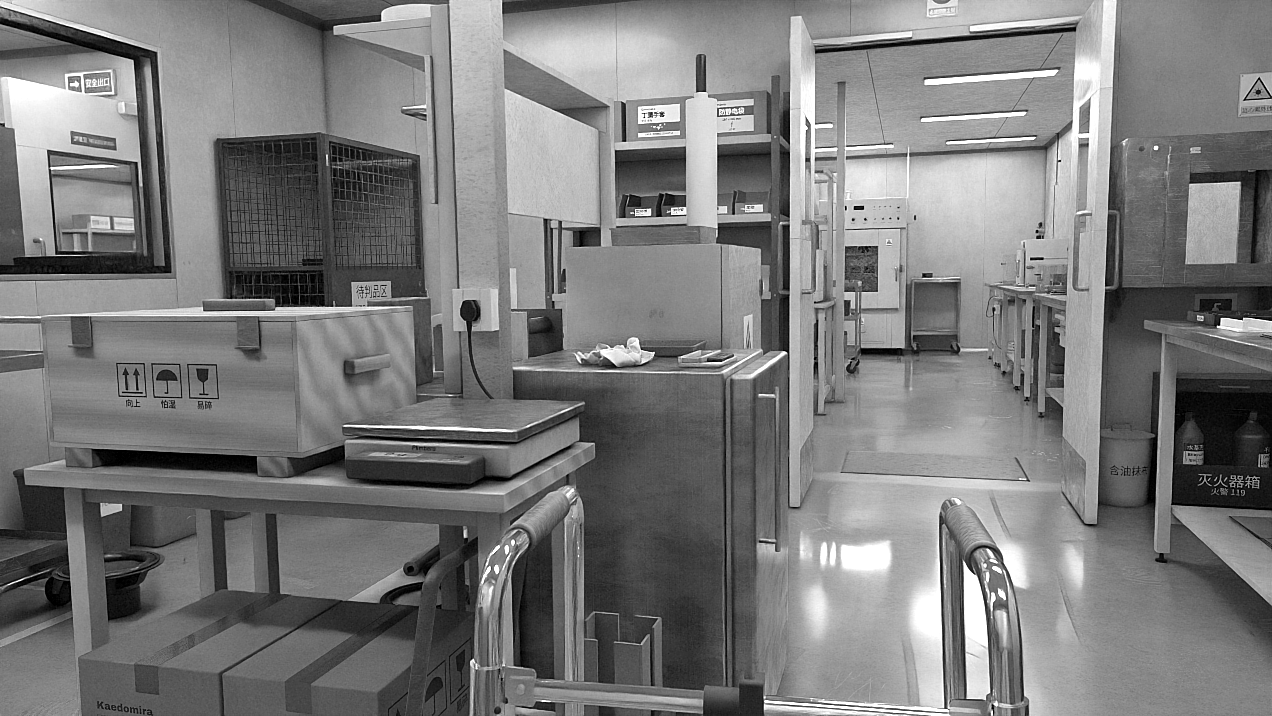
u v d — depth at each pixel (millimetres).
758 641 1959
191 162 4347
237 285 4649
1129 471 4095
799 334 4081
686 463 1932
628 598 1998
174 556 3612
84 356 1667
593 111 2997
